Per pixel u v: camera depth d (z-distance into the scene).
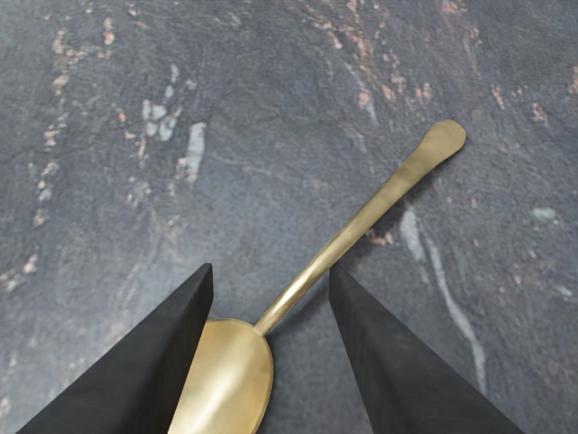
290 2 0.255
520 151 0.225
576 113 0.239
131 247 0.185
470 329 0.183
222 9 0.248
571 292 0.195
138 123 0.211
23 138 0.202
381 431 0.089
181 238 0.189
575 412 0.173
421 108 0.231
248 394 0.156
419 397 0.075
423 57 0.246
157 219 0.191
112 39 0.231
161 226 0.190
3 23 0.229
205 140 0.210
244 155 0.209
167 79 0.224
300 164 0.210
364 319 0.111
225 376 0.162
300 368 0.171
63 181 0.195
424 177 0.213
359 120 0.224
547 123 0.234
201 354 0.162
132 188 0.196
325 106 0.226
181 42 0.235
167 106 0.217
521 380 0.177
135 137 0.207
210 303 0.161
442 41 0.253
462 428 0.066
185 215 0.193
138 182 0.198
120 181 0.197
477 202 0.210
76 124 0.207
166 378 0.094
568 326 0.188
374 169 0.212
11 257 0.178
